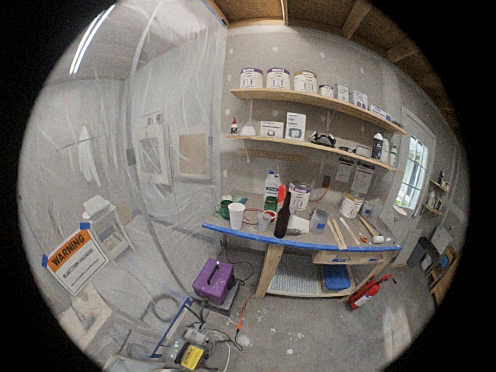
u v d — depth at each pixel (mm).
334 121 802
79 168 797
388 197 815
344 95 589
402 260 851
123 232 1152
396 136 587
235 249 1661
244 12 421
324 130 860
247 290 1133
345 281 787
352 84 595
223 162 1215
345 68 545
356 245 574
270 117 947
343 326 553
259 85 730
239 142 1099
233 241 1597
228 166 1217
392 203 823
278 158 1047
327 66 603
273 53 683
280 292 912
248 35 626
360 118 694
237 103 963
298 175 1072
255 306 962
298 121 751
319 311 811
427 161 413
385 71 334
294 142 741
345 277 826
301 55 627
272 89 662
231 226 750
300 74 600
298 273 1088
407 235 807
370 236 618
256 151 1075
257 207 980
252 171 1174
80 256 154
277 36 578
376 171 808
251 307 952
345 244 598
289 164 1058
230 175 1248
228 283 818
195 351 303
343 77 599
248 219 840
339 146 790
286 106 874
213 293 689
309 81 597
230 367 362
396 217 480
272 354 480
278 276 1081
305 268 1142
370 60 365
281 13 379
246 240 1529
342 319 633
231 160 1186
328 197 1061
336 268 947
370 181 864
